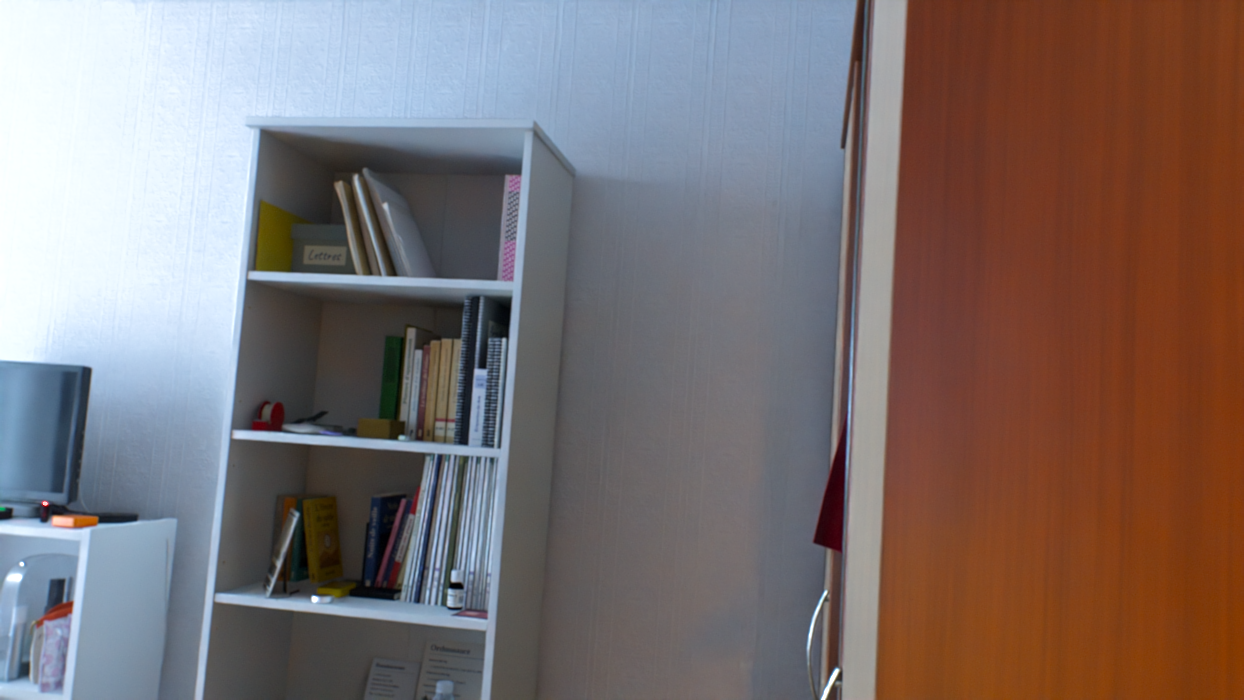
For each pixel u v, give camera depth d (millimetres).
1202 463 539
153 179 2437
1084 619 543
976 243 572
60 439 2178
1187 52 561
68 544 2336
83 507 2388
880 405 654
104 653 2080
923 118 585
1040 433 556
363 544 2216
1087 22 572
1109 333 554
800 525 2067
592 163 2228
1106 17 571
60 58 2520
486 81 2296
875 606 612
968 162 577
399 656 2175
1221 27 559
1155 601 537
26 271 2480
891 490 568
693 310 2153
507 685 1907
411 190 2275
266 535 2101
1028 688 545
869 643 648
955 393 567
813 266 2113
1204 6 561
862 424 860
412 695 2132
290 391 2167
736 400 2117
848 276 1551
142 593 2188
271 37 2413
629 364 2168
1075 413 554
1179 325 548
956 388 567
